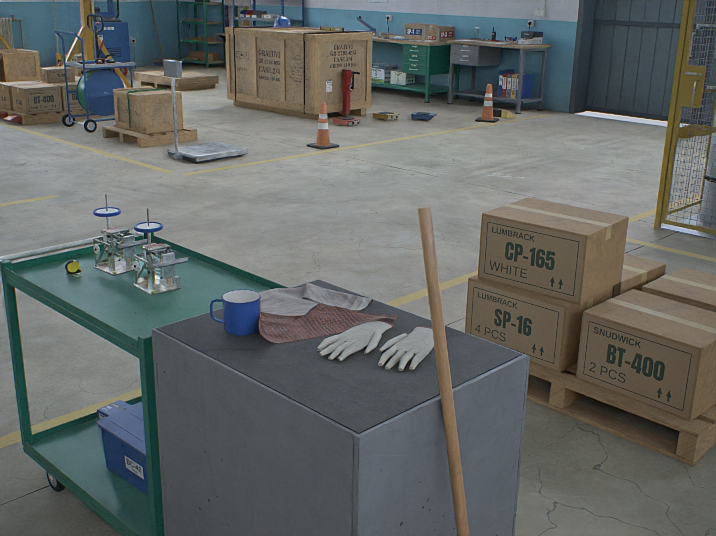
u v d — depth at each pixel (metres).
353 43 10.892
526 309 3.657
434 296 1.672
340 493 1.649
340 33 10.720
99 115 10.703
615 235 3.657
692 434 3.166
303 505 1.745
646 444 3.315
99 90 9.824
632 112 11.530
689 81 5.897
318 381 1.782
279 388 1.748
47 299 2.551
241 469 1.885
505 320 3.746
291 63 10.822
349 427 1.601
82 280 2.703
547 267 3.590
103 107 9.910
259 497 1.857
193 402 1.970
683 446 3.204
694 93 5.845
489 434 1.895
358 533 1.639
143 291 2.619
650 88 11.315
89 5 11.619
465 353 1.929
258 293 2.035
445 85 13.250
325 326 2.059
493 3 12.317
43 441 2.980
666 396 3.280
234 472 1.908
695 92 5.884
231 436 1.885
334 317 2.095
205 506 2.035
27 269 2.794
